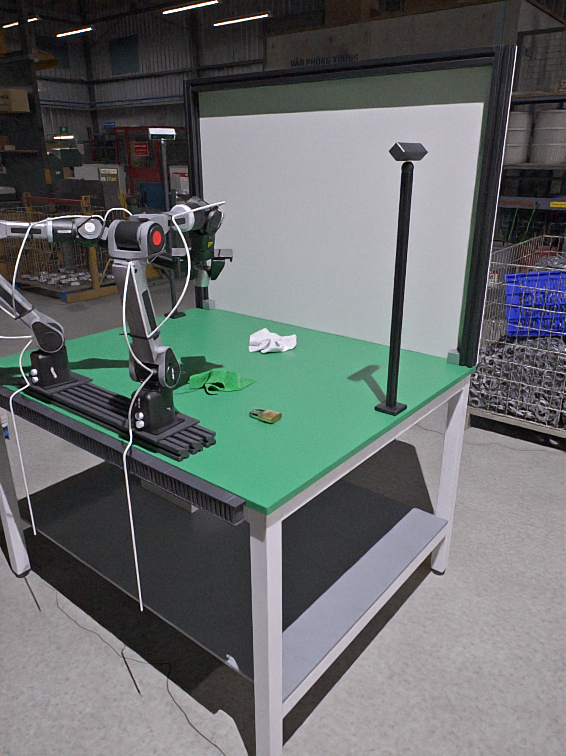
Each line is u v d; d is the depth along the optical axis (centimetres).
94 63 1328.0
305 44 651.5
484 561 208.1
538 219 697.5
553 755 140.8
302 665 137.1
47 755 140.7
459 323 175.5
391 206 178.5
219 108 209.5
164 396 124.5
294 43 659.6
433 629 178.2
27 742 143.9
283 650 141.3
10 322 506.8
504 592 193.4
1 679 161.2
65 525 189.0
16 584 196.9
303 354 185.1
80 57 1331.0
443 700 155.0
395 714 151.1
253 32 1048.3
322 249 199.0
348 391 156.0
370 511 196.5
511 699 155.3
